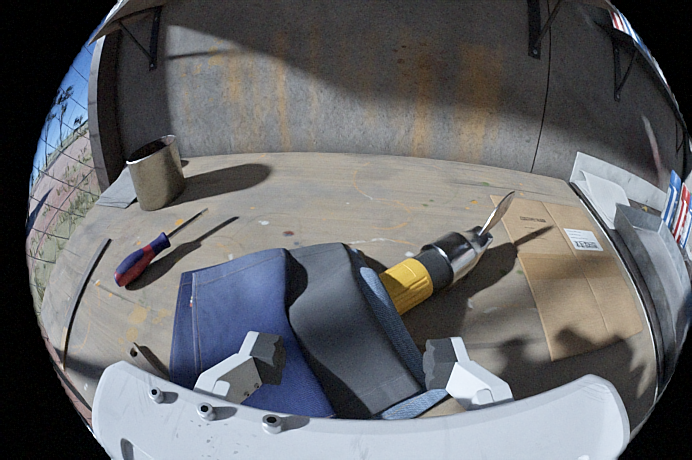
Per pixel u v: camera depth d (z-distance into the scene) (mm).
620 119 397
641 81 281
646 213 365
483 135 506
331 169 497
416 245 345
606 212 420
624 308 235
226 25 382
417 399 191
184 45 395
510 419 61
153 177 365
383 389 189
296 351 186
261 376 104
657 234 376
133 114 486
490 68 420
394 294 232
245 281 275
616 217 374
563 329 232
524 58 390
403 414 181
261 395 177
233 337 222
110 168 498
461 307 272
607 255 322
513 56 393
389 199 423
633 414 99
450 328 252
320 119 516
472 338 242
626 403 125
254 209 397
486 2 330
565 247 337
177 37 377
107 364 165
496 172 521
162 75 434
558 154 501
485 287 292
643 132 383
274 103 497
